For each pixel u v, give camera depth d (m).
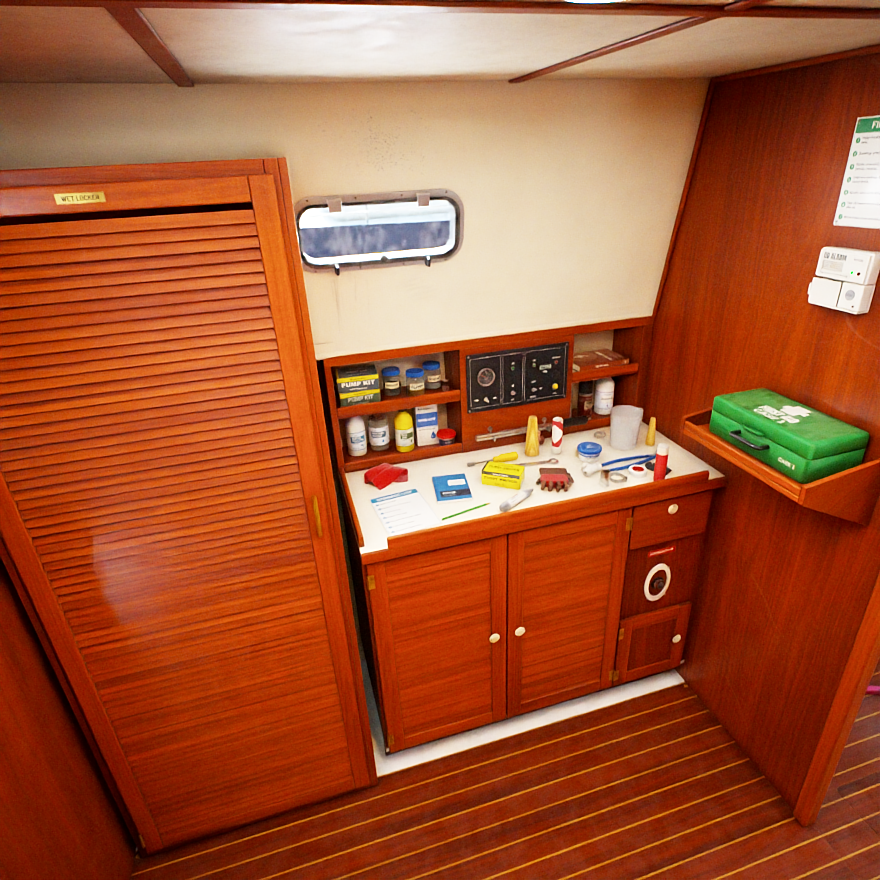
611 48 0.995
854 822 1.665
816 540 1.466
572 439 2.012
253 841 1.690
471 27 0.811
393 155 1.420
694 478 1.698
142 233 1.022
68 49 0.826
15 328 1.022
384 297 1.629
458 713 1.855
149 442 1.174
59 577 1.230
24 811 1.165
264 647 1.462
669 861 1.595
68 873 1.292
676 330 1.854
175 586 1.319
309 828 1.716
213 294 1.093
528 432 1.881
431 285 1.649
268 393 1.204
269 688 1.525
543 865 1.599
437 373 2.000
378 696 1.762
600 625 1.879
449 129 1.423
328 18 0.723
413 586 1.586
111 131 1.193
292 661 1.514
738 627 1.801
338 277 1.557
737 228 1.547
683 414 1.889
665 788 1.777
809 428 1.296
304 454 1.274
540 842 1.653
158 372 1.120
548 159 1.537
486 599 1.688
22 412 1.079
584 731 1.964
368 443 2.028
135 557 1.266
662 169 1.650
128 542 1.246
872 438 1.278
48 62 0.912
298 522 1.351
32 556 1.193
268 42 0.844
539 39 0.919
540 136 1.497
